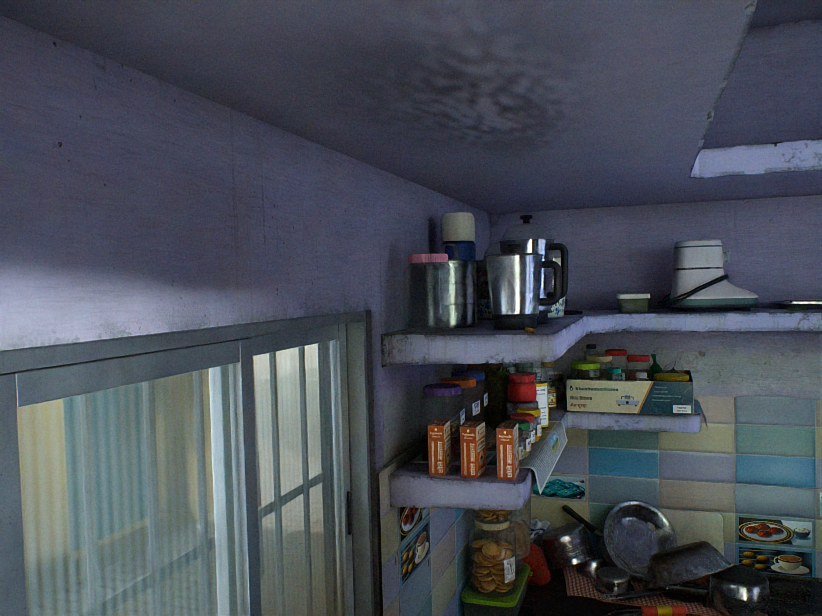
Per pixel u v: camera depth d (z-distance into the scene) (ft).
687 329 6.808
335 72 2.710
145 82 2.664
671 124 3.799
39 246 2.190
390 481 4.990
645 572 7.596
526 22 2.240
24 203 2.139
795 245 7.409
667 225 7.802
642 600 7.095
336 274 4.269
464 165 4.919
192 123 2.938
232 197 3.213
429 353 4.847
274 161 3.575
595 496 8.161
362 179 4.673
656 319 6.895
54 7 2.031
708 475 7.758
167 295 2.770
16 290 2.108
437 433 4.917
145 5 2.034
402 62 2.618
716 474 7.732
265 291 3.474
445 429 4.948
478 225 7.833
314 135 3.824
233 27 2.218
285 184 3.681
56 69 2.264
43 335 2.199
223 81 2.793
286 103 3.154
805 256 7.384
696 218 7.703
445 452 4.938
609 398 7.097
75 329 2.322
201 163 2.994
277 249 3.594
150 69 2.615
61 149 2.278
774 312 6.578
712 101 3.332
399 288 5.337
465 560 6.990
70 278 2.306
